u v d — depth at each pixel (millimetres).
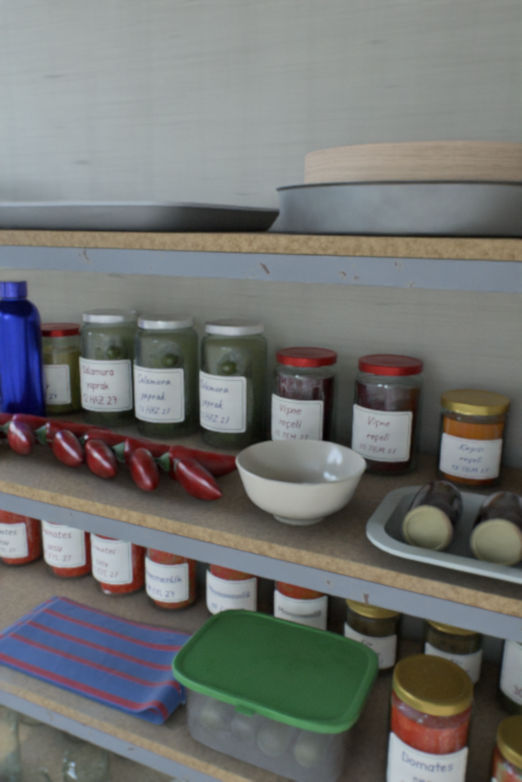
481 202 520
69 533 1105
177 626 1004
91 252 661
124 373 988
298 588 925
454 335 873
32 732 1220
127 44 985
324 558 621
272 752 748
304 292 951
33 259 695
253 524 684
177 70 960
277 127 914
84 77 1030
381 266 538
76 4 1008
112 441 845
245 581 975
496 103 791
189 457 782
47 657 914
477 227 527
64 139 1072
